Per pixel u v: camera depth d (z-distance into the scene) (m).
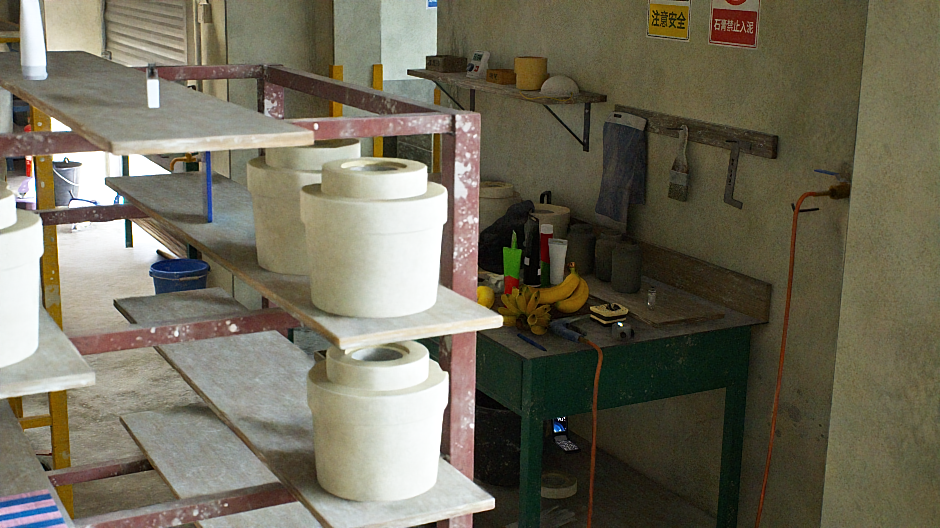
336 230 1.542
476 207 1.743
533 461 3.082
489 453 3.695
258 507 1.695
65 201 8.510
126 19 8.736
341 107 5.808
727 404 3.380
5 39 3.044
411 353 1.659
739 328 3.303
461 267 1.753
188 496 2.219
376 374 1.603
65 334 1.535
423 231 1.569
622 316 3.231
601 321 3.223
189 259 6.139
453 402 1.796
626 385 3.167
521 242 3.812
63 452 3.328
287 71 2.254
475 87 4.140
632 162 3.694
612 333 3.134
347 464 1.621
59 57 2.243
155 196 2.300
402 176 1.556
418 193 1.583
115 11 9.029
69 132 1.473
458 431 1.811
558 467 3.869
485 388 3.242
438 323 1.555
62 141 1.470
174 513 1.639
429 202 1.560
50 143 1.464
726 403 3.383
